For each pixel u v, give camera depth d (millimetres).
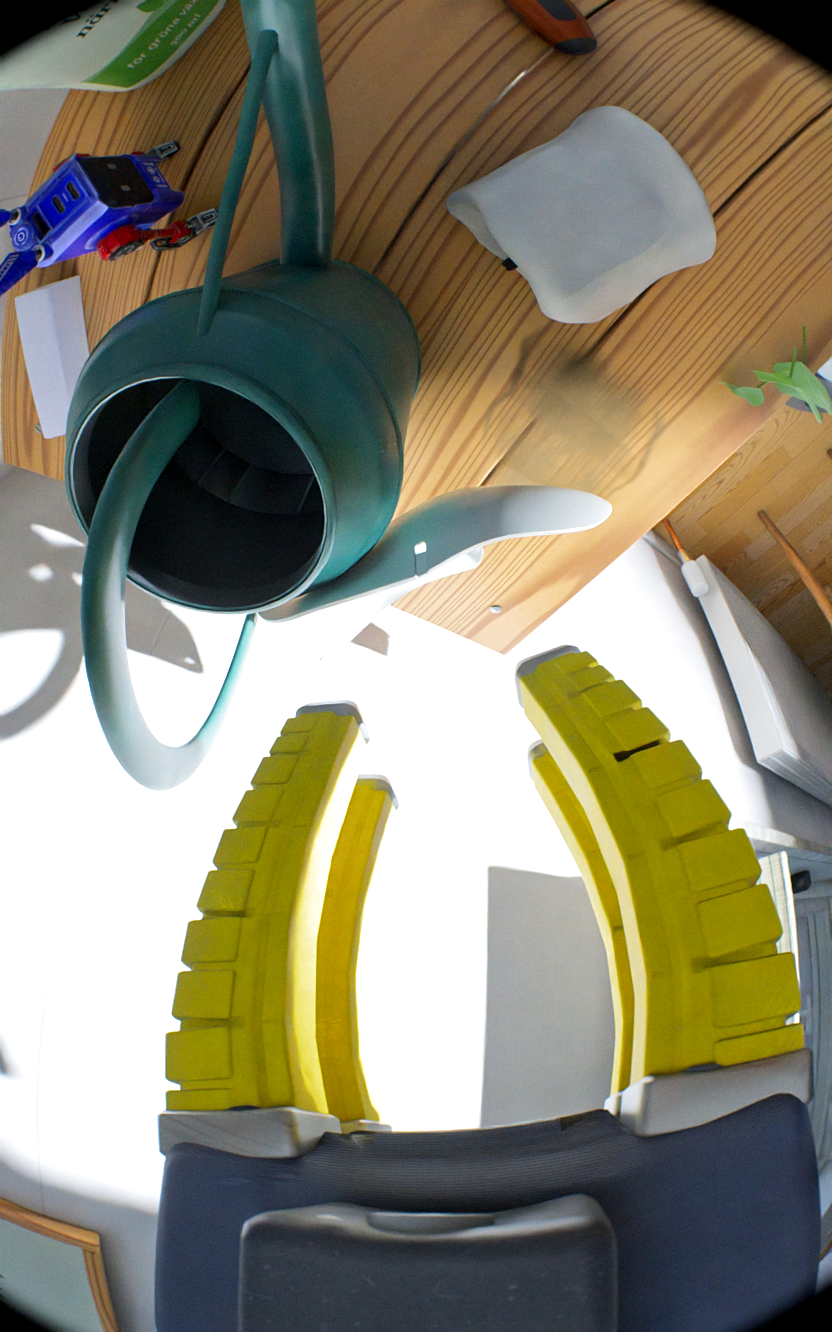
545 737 108
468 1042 259
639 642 673
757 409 172
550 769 126
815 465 760
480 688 439
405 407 136
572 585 298
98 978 182
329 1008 85
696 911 54
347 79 66
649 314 150
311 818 95
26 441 211
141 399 146
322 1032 80
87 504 114
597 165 67
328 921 104
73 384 170
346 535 131
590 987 325
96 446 128
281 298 85
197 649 317
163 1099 159
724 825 64
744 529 970
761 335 138
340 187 116
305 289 99
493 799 380
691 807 68
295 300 90
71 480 102
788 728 700
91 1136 122
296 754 112
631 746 84
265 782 107
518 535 143
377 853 126
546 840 385
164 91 53
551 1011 298
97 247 87
